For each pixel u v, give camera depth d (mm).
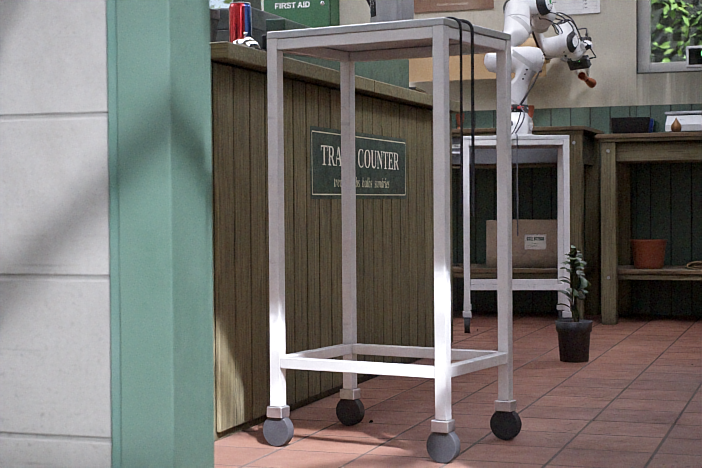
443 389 2860
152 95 1841
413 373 2897
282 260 3078
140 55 1845
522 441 3123
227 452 3015
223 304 3167
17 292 1929
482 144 5652
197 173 1913
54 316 1910
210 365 1991
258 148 3363
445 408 2859
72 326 1901
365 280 4146
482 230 6776
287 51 3097
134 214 1854
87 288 1892
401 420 3434
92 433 1894
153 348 1849
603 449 3017
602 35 6559
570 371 4388
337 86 3871
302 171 3646
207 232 1981
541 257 6233
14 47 1921
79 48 1887
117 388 1872
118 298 1868
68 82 1894
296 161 3605
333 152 3875
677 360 4668
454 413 3540
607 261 6014
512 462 2875
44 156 1909
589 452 2983
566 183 5623
